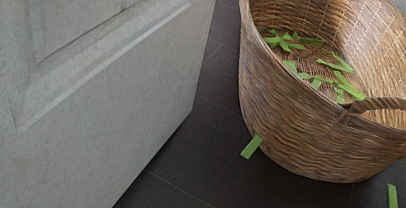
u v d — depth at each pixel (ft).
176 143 1.747
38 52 0.649
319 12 2.729
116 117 1.048
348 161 1.503
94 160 1.027
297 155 1.621
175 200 1.501
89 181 1.052
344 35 2.669
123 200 1.447
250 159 1.763
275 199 1.605
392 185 1.791
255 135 1.830
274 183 1.675
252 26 1.569
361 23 2.542
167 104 1.439
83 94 0.824
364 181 1.792
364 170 1.582
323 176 1.700
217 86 2.152
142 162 1.456
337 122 1.300
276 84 1.467
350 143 1.384
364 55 2.493
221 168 1.684
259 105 1.697
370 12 2.475
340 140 1.390
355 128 1.268
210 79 2.191
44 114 0.710
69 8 0.668
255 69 1.615
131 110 1.130
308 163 1.631
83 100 0.835
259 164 1.749
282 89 1.441
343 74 2.515
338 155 1.498
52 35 0.657
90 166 1.018
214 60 2.357
